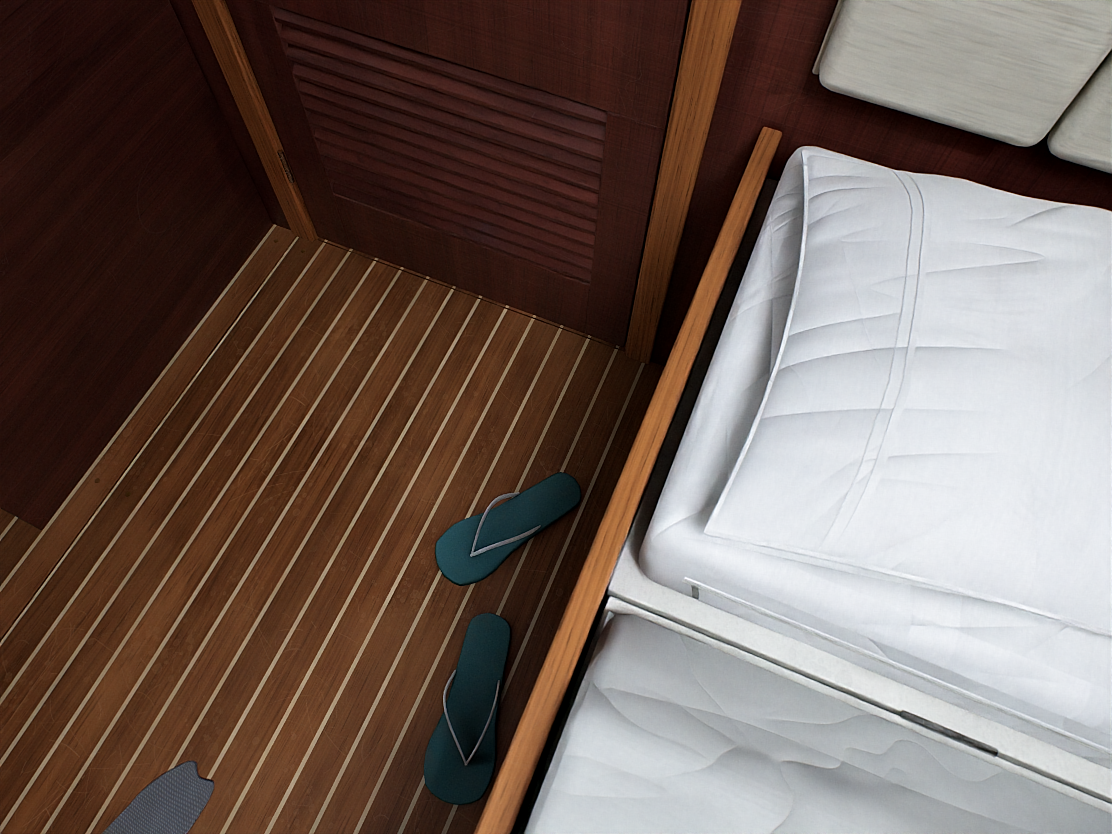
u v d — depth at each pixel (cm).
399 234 136.2
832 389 56.1
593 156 102.1
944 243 60.3
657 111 91.6
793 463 54.9
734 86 84.9
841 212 65.3
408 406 133.6
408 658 114.6
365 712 111.1
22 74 92.1
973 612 56.9
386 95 109.0
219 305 142.0
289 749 108.6
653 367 138.5
